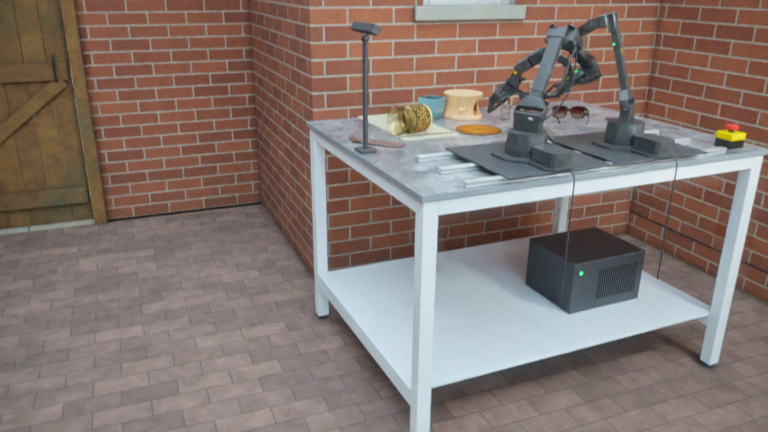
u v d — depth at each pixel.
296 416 2.305
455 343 2.331
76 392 2.429
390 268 2.930
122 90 3.943
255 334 2.832
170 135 4.136
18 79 3.687
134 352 2.690
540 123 2.018
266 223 4.113
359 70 3.002
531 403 2.385
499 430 2.241
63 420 2.275
